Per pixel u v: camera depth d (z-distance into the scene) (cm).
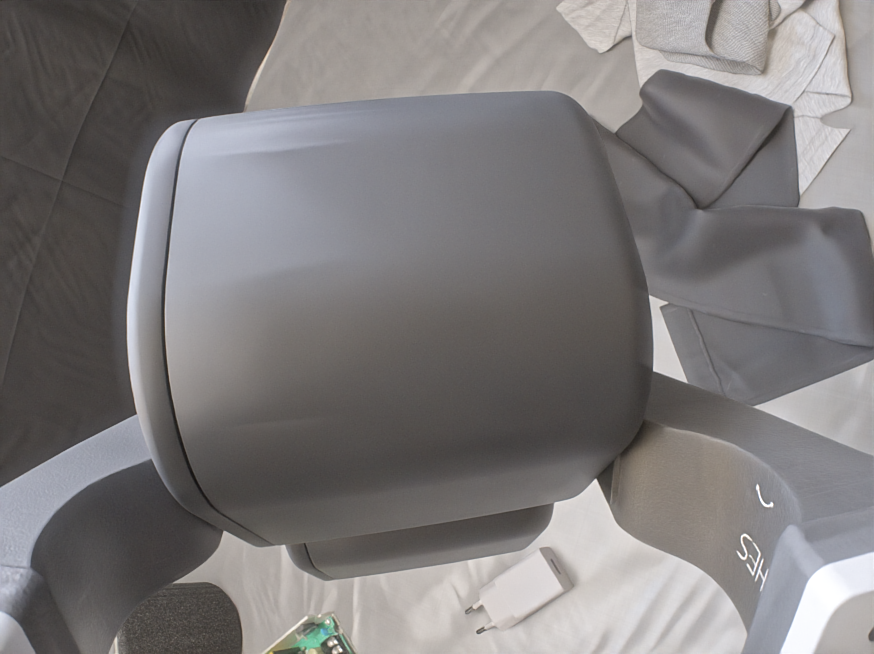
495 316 7.9
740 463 8.2
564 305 8.0
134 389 7.5
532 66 54.4
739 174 42.6
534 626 43.8
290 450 7.9
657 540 9.7
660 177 44.7
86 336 65.1
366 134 8.9
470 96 9.7
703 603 38.1
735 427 8.8
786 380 38.4
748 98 41.3
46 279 59.9
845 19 40.0
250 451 7.8
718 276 41.8
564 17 53.6
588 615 42.0
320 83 68.9
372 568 17.3
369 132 8.9
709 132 42.5
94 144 61.4
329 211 8.2
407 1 64.8
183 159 8.5
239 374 7.5
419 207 8.3
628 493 9.9
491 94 9.8
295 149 8.7
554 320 7.9
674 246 42.5
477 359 7.8
